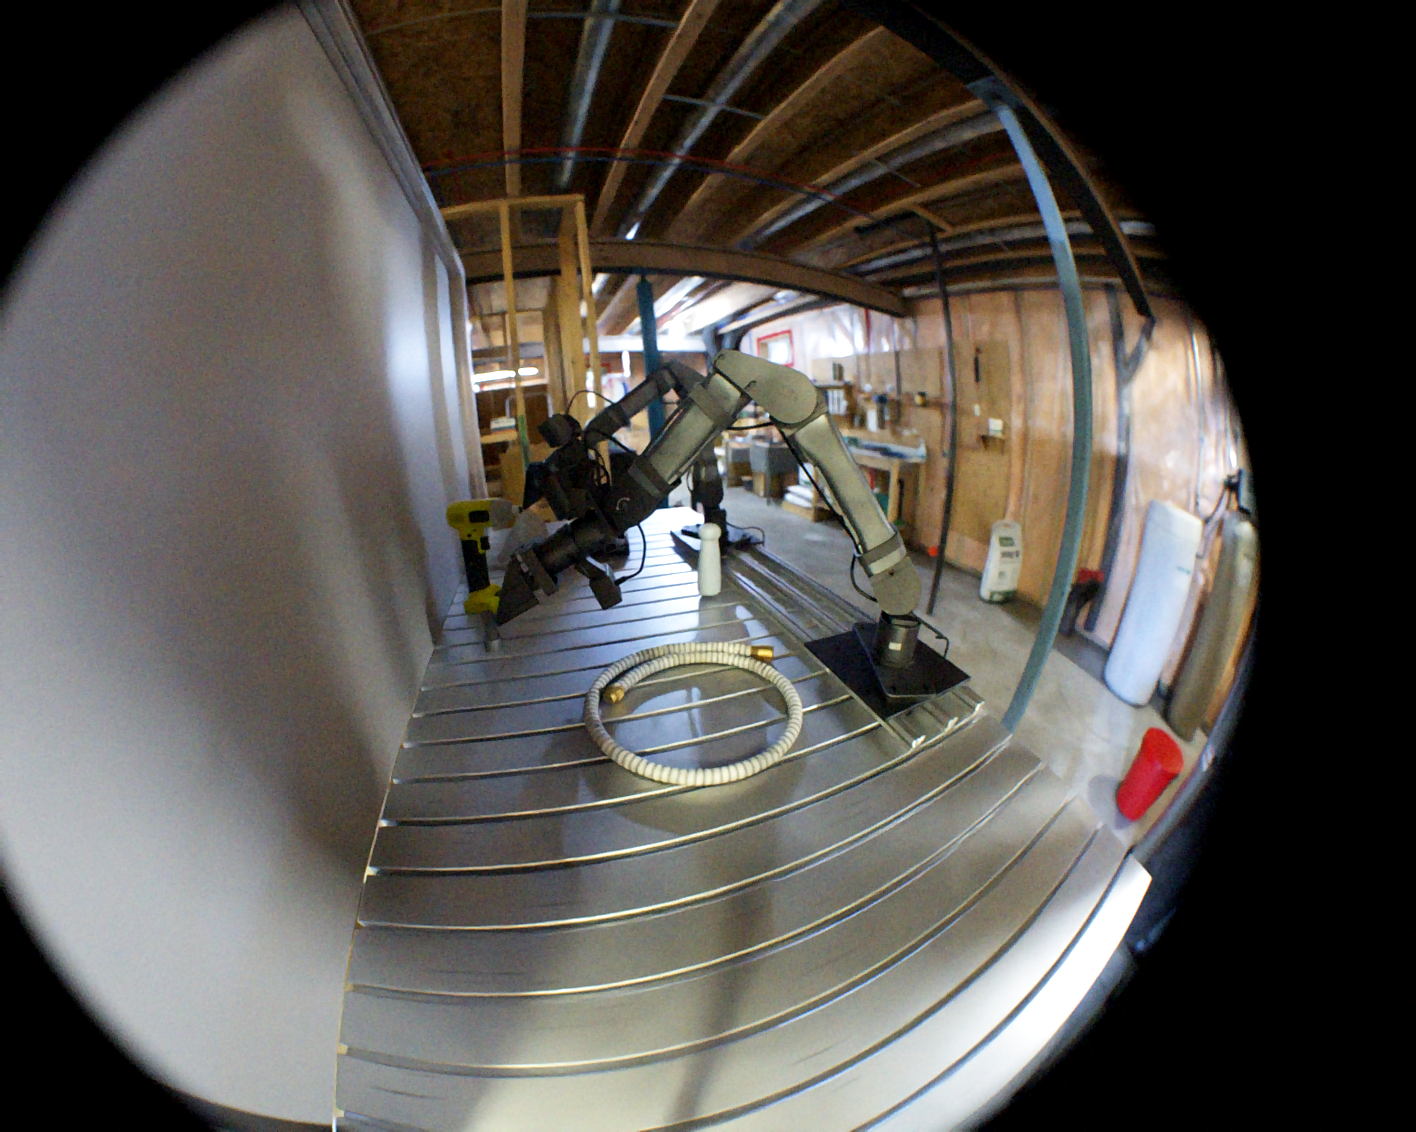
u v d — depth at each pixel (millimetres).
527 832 339
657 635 670
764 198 1566
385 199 421
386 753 409
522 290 3537
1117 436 885
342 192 282
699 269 2214
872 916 200
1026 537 1871
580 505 561
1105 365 791
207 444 176
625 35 448
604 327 5680
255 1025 72
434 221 661
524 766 422
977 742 322
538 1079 124
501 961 216
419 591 645
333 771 290
